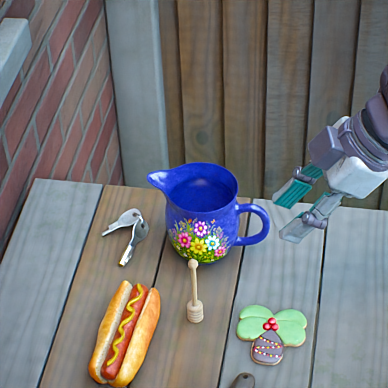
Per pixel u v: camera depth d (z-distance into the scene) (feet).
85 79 5.597
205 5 5.847
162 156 6.675
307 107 6.315
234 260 4.204
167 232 4.106
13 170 4.459
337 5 5.676
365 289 4.057
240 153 6.688
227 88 6.274
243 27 5.914
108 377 3.628
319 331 3.902
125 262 4.180
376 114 3.086
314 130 6.412
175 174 4.062
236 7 5.807
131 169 6.812
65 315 4.003
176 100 6.456
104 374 3.626
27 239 4.331
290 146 6.573
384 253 4.203
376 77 6.017
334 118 6.328
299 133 6.484
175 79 6.325
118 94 6.325
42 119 4.836
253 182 6.886
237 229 4.072
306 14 5.778
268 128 6.464
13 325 3.968
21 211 4.640
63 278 4.154
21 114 4.492
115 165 6.627
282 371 3.763
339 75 6.065
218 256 4.097
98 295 4.079
